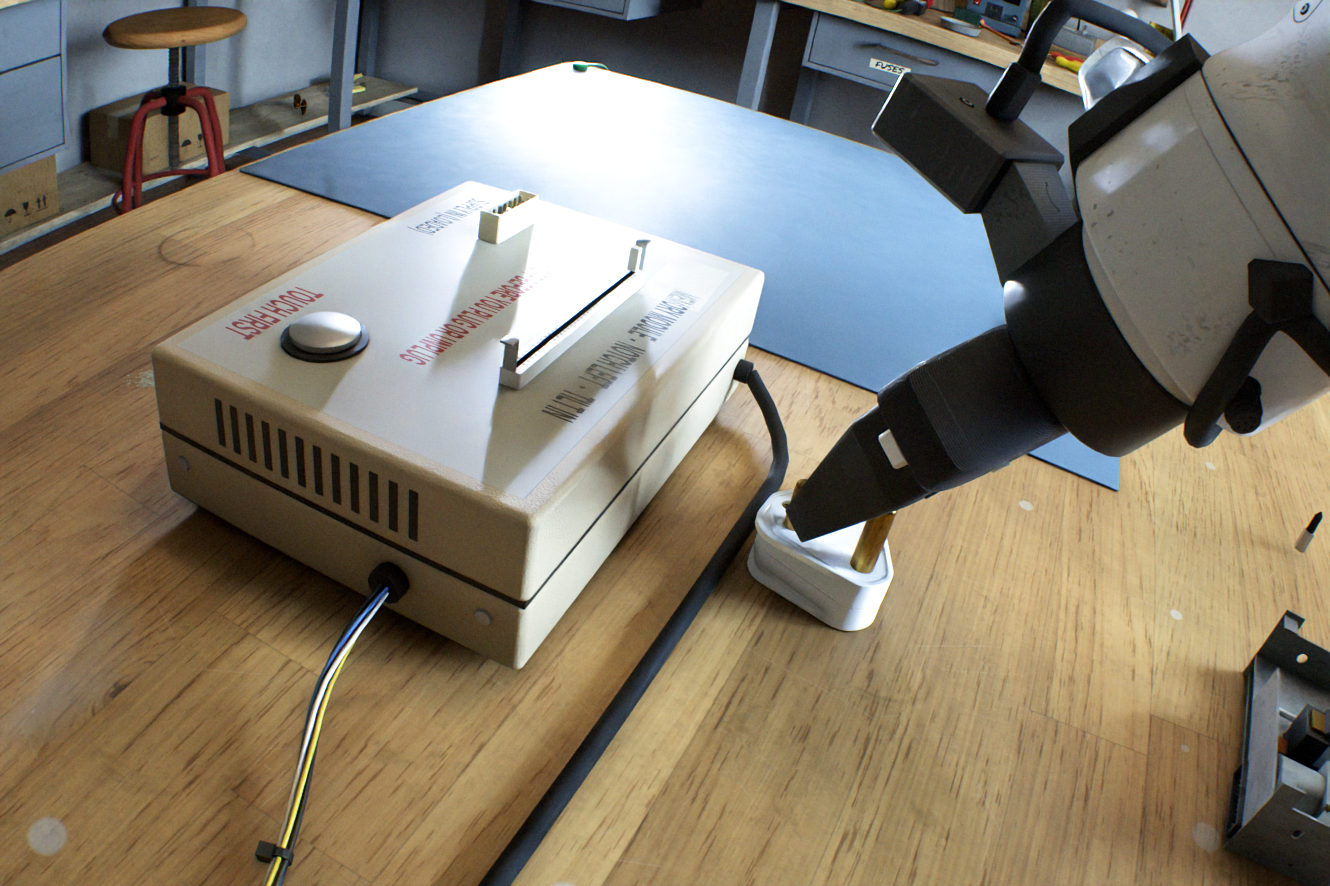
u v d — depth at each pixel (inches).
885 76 71.90
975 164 9.65
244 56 97.33
